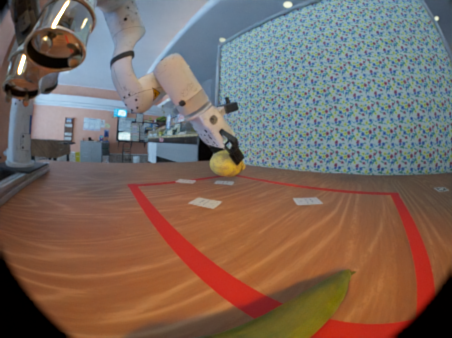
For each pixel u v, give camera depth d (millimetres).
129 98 285
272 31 909
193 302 76
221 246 167
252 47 1030
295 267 118
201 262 132
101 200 241
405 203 175
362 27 497
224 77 1223
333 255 122
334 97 649
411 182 273
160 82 313
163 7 1830
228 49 1221
